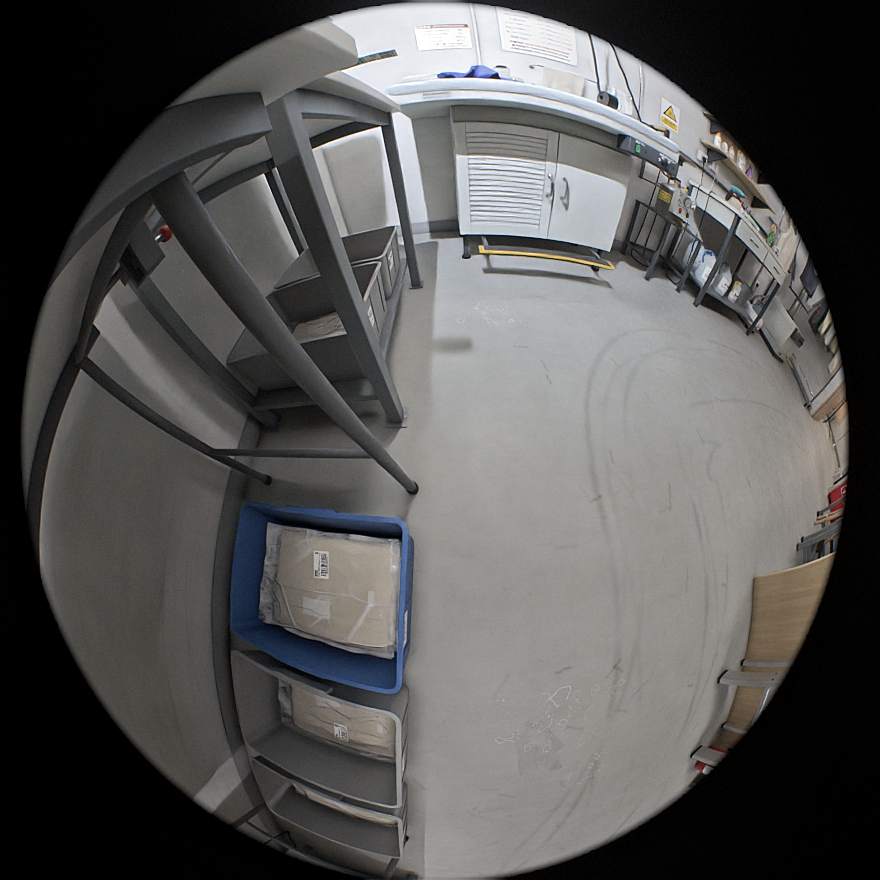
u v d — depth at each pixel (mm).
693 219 623
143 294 205
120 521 213
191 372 457
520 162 597
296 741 292
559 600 475
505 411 701
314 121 223
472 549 557
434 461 661
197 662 304
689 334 790
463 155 603
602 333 807
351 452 394
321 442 726
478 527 577
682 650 307
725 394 620
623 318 843
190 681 241
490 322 868
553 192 693
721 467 506
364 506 629
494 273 1027
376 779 230
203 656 337
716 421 581
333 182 961
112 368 191
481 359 792
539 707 357
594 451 617
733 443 525
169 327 312
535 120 394
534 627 457
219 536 545
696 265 812
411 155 855
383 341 681
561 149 483
